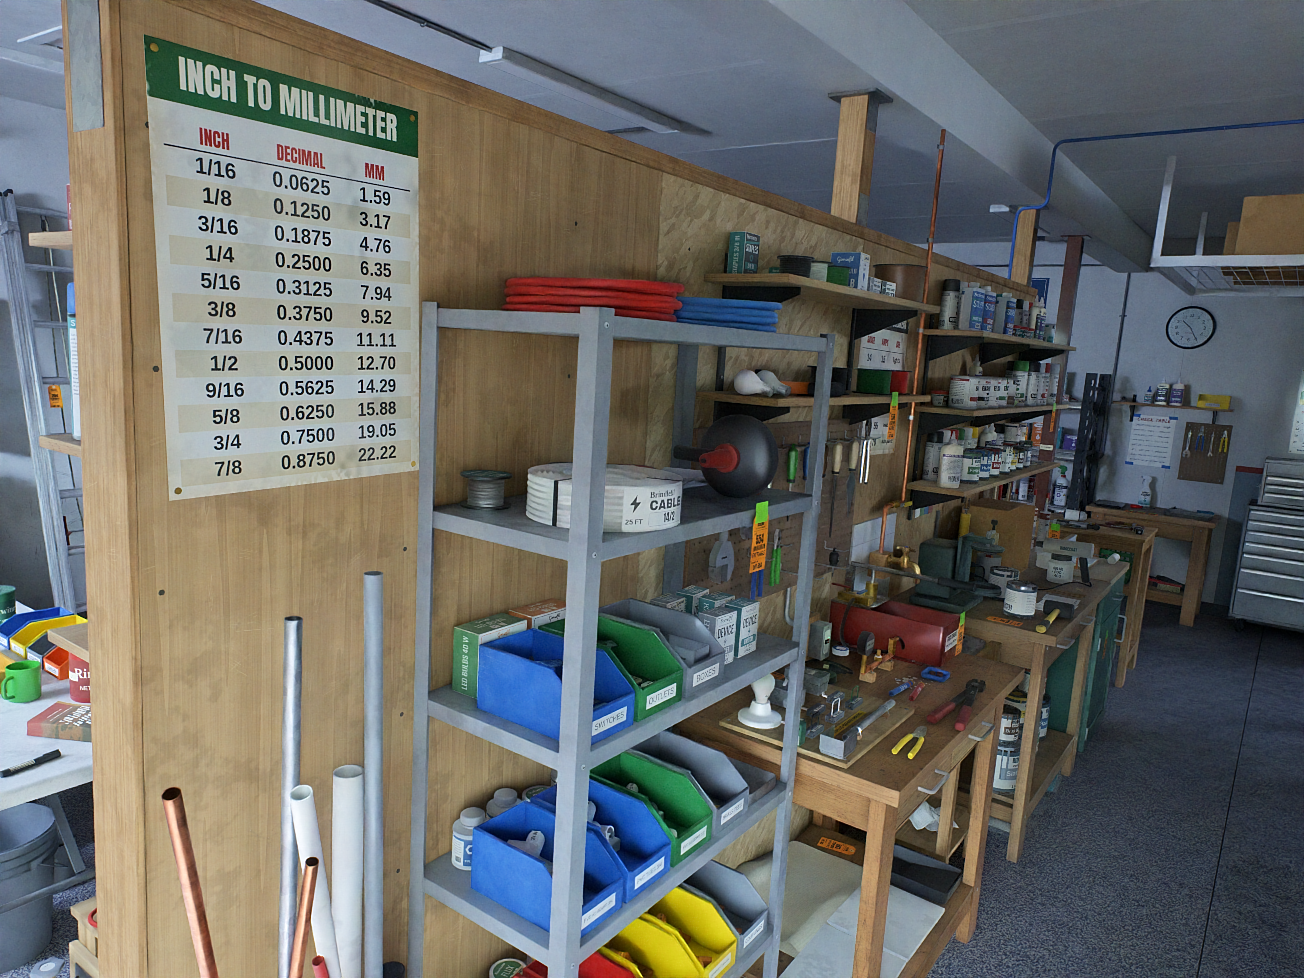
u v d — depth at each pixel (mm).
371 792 1319
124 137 1103
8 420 4961
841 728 2232
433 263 1506
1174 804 3916
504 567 1749
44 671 2727
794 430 2618
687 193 2063
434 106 1463
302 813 1098
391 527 1513
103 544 1212
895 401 2637
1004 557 3983
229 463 1267
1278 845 3629
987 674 2731
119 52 1082
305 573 1392
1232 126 3781
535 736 1464
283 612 1371
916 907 2695
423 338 1500
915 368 3316
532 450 1766
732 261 2208
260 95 1229
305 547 1385
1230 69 3184
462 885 1622
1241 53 3025
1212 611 7103
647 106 4096
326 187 1327
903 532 3574
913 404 3333
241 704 1337
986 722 2630
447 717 1560
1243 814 3868
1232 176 4821
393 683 1565
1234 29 2825
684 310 1709
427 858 1694
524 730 1484
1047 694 4043
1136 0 2644
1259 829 3748
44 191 4947
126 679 1208
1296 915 3160
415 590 1575
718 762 1971
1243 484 6909
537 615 1712
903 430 3411
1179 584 7121
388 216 1420
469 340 1594
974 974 2739
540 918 1516
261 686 1359
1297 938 3030
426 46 3447
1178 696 5250
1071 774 4139
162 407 1183
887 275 2718
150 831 1253
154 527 1197
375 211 1400
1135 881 3300
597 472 1324
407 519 1538
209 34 1166
